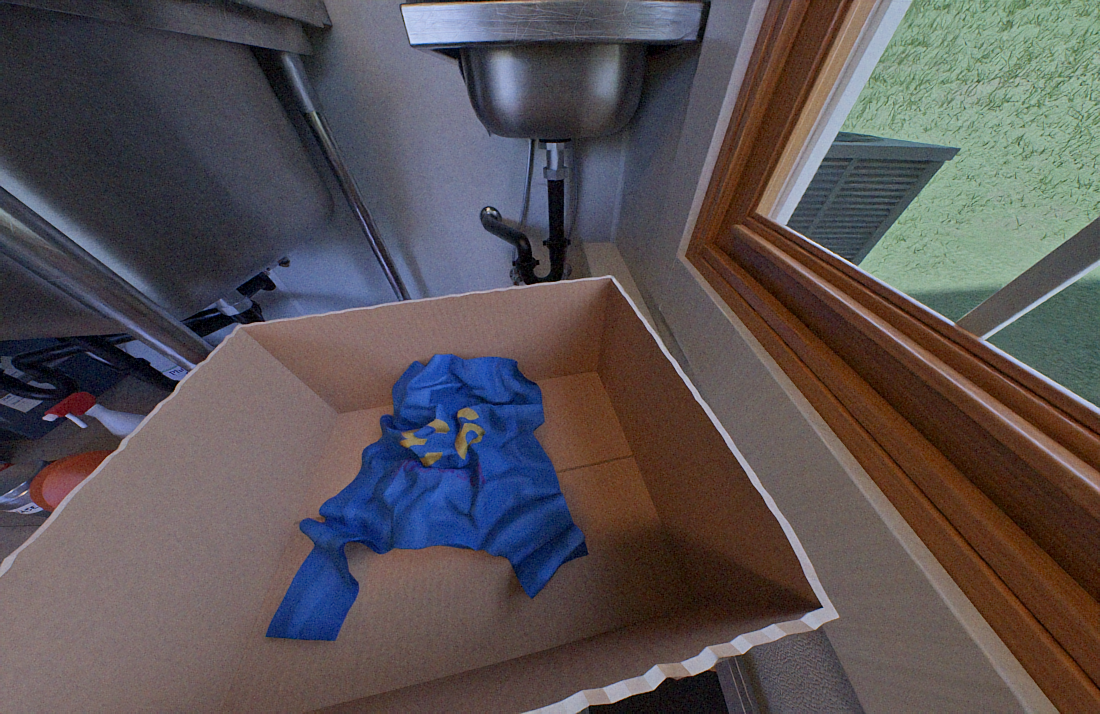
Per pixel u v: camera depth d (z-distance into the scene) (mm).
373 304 979
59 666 112
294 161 468
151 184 287
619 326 266
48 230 215
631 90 383
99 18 238
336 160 560
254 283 839
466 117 606
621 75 366
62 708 110
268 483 225
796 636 234
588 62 353
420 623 196
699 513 177
